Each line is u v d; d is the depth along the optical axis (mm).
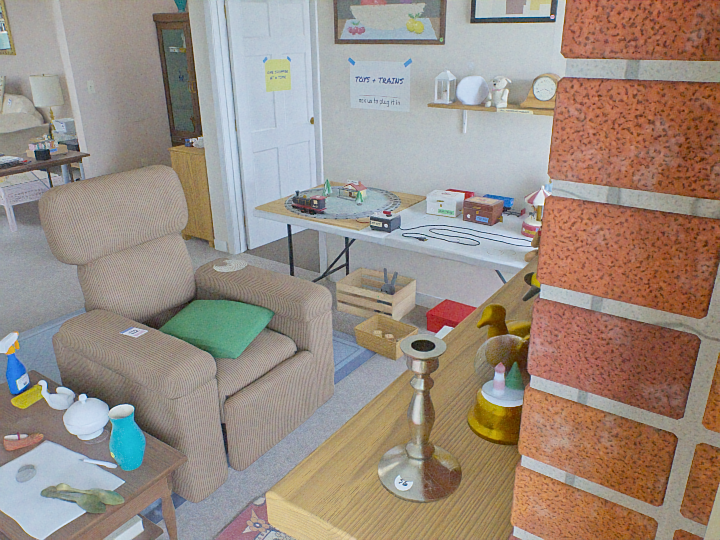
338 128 3866
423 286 3884
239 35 4355
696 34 297
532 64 3038
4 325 3752
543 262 383
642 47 312
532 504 451
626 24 313
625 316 367
